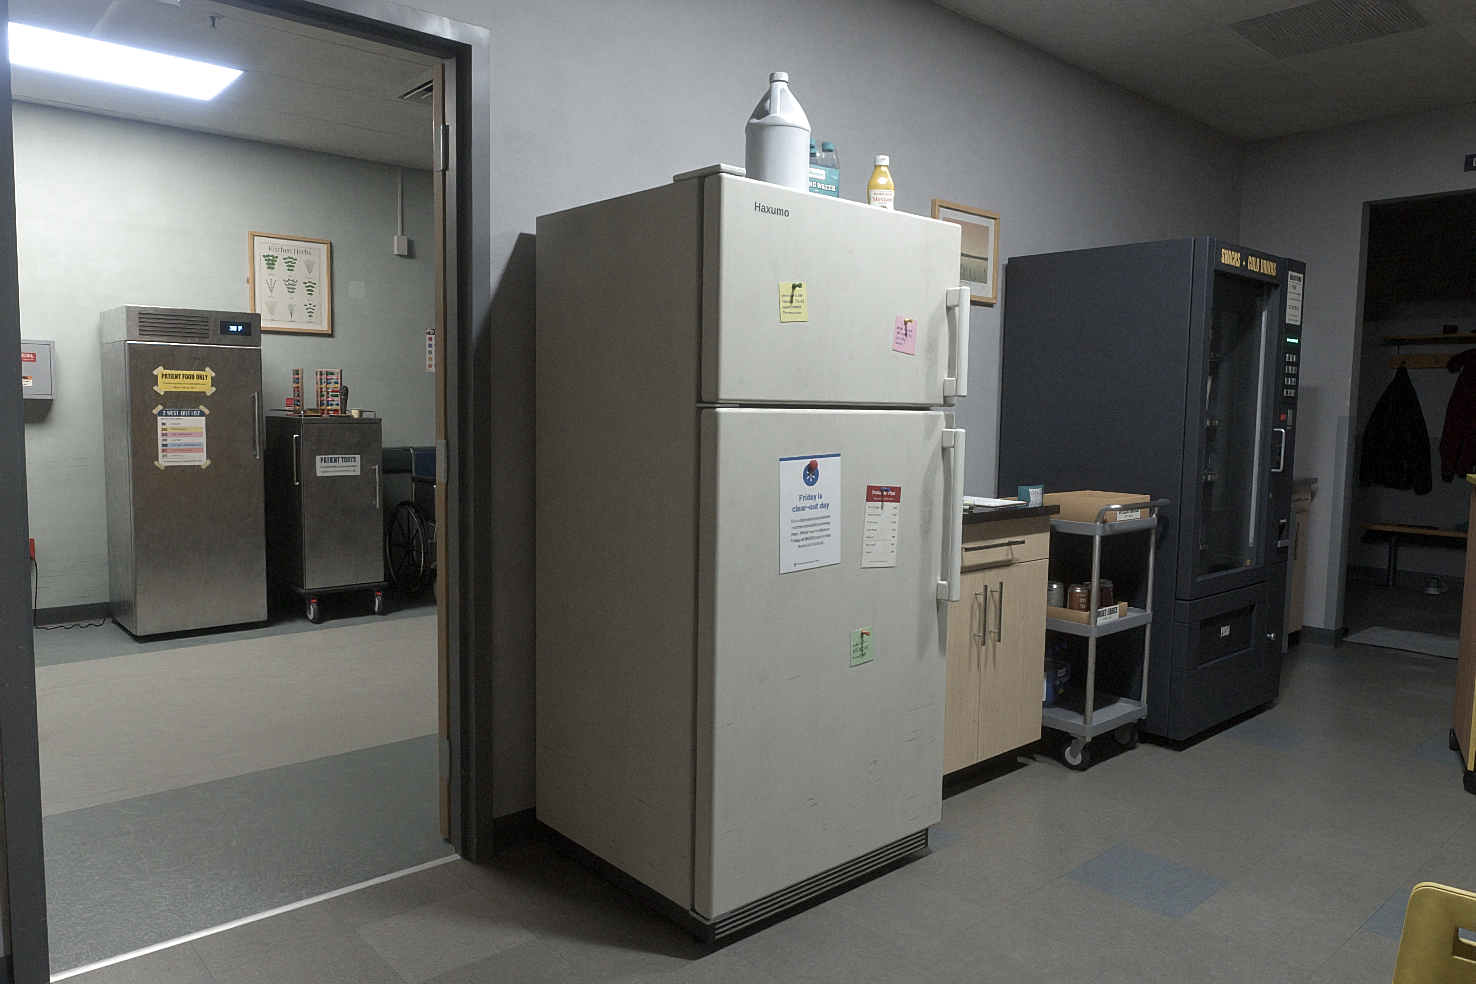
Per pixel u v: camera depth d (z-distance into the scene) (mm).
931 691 2674
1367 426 7278
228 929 2321
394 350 6461
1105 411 3770
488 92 2544
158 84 4766
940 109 3754
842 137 3420
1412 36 3924
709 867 2200
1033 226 4214
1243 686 3947
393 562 6468
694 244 2142
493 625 2680
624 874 2479
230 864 2646
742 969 2194
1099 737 3796
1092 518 3392
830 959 2240
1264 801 3189
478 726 2658
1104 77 4481
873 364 2424
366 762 3412
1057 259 3889
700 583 2177
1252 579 3927
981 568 3144
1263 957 2270
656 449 2273
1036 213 4222
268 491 5884
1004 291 4110
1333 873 2692
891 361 2467
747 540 2193
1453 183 4800
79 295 5308
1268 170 5418
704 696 2184
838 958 2244
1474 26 3808
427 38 2461
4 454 1937
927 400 2571
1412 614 6241
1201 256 3480
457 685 2681
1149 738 3793
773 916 2426
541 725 2706
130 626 5081
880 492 2474
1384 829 2984
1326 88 4574
